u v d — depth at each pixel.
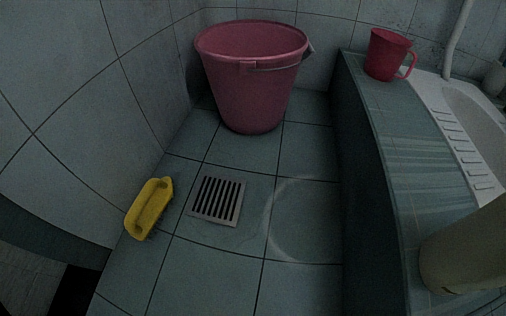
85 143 0.224
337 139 0.511
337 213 0.368
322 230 0.340
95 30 0.219
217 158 0.478
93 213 0.225
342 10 0.522
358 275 0.212
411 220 0.177
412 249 0.148
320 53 0.631
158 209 0.322
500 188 0.173
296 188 0.420
